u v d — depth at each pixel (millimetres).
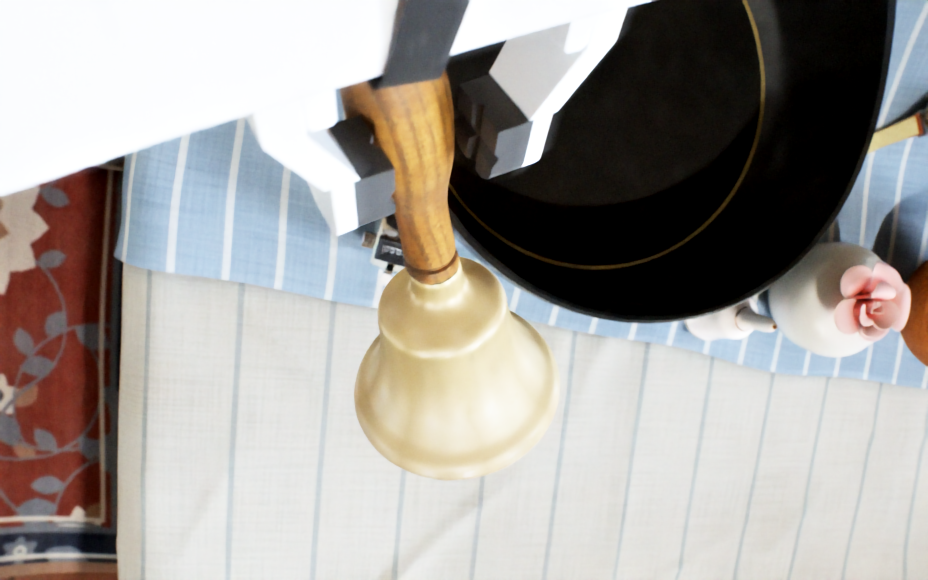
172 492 419
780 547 533
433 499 459
